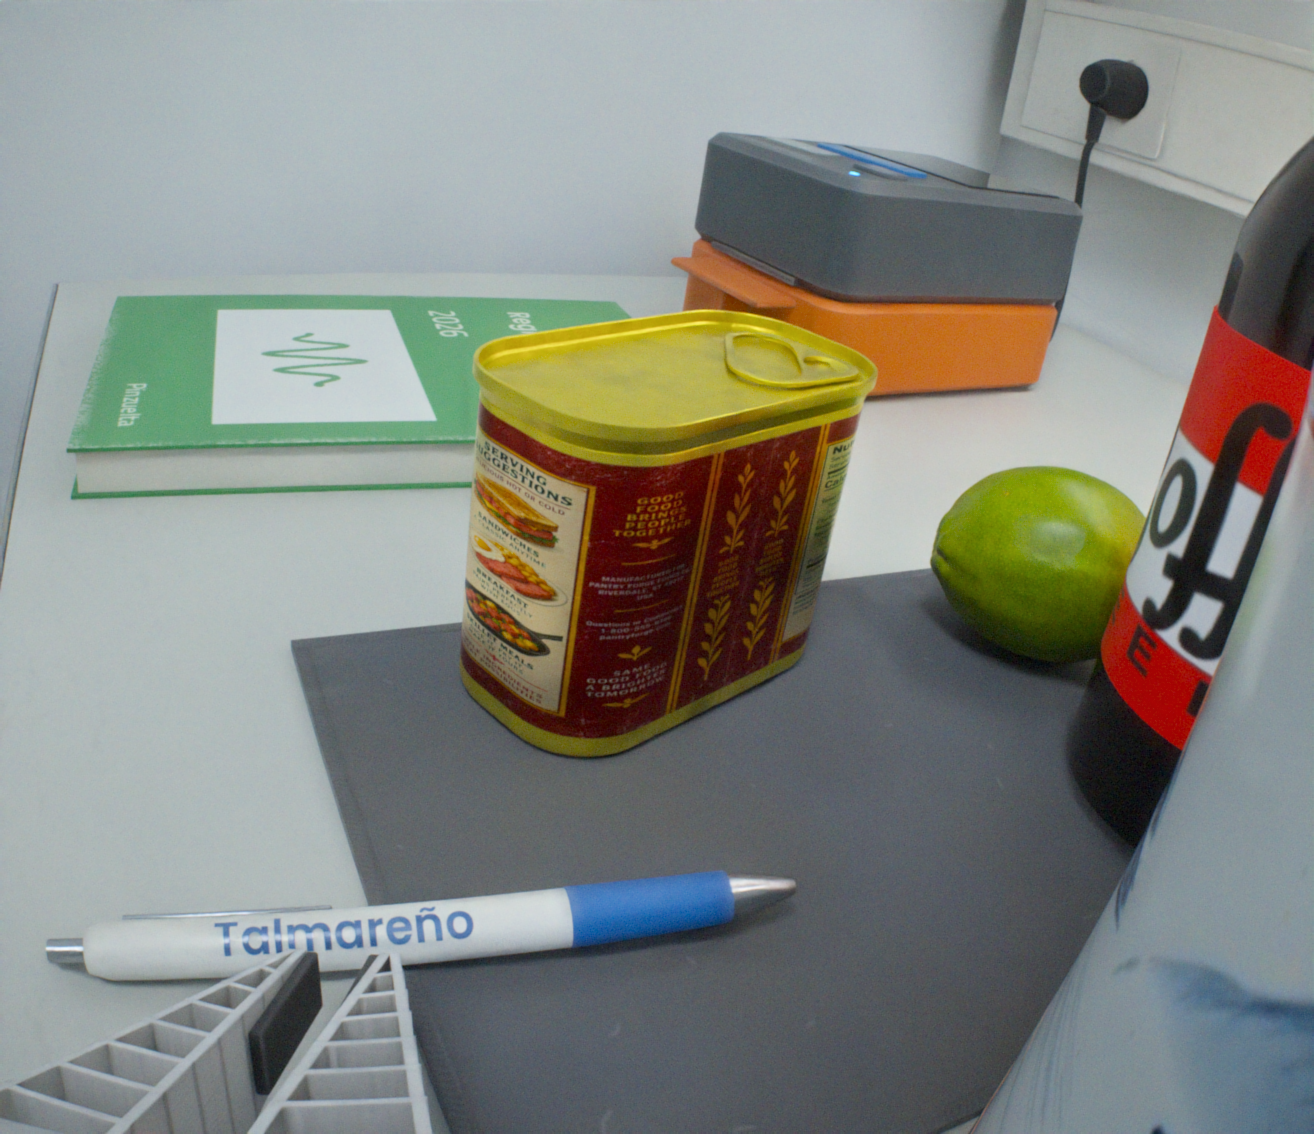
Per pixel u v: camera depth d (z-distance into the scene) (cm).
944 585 31.3
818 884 22.4
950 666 31.0
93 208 54.7
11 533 30.0
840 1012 19.4
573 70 63.1
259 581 30.1
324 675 26.3
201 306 45.4
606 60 63.6
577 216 67.8
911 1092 17.8
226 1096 12.0
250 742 24.0
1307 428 8.3
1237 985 6.8
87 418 33.8
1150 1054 7.9
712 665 26.4
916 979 20.3
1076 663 32.1
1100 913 22.5
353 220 61.8
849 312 48.1
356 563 31.8
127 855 20.2
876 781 25.8
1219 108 55.4
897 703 28.9
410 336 45.2
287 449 34.6
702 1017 18.9
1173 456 23.4
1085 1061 9.4
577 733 24.5
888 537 38.8
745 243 51.9
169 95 53.7
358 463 35.7
